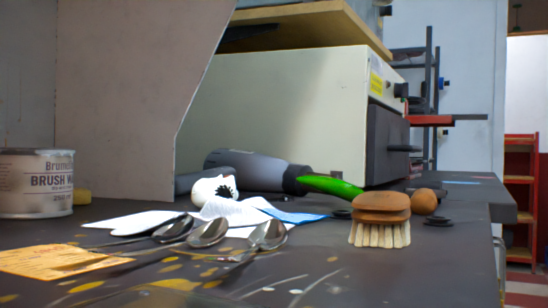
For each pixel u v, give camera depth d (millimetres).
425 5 2735
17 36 669
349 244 379
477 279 280
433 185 693
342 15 879
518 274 3523
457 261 326
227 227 374
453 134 2676
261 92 927
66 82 723
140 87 671
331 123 874
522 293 3039
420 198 560
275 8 895
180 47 646
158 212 540
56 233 403
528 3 4916
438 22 2708
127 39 680
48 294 236
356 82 857
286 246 367
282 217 481
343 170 865
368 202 372
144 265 298
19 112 675
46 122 717
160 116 658
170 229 393
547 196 3865
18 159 473
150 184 664
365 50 851
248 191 821
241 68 944
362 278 277
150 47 665
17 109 672
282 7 890
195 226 430
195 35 637
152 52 663
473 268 307
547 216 3865
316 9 865
